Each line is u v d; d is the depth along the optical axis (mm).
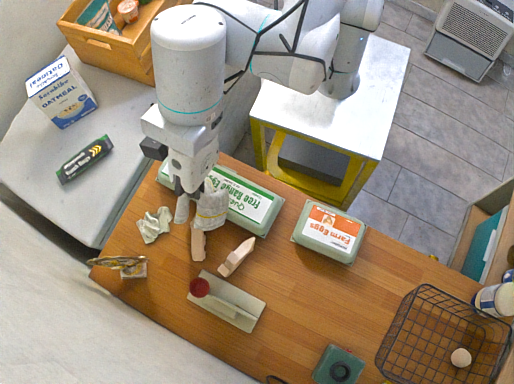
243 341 913
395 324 873
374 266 952
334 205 1809
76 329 513
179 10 494
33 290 549
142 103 1167
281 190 1012
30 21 1110
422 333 901
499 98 2081
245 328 910
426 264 947
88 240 1056
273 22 505
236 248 975
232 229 988
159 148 686
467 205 1913
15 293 474
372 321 915
